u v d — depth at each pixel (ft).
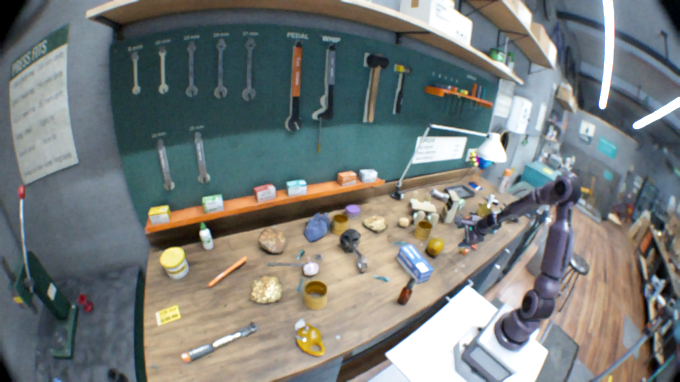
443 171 5.488
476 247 3.315
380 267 2.912
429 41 3.125
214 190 2.839
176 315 1.874
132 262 2.592
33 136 0.882
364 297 2.488
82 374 0.881
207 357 1.602
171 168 2.377
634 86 6.314
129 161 2.007
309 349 1.824
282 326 2.062
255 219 3.377
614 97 12.458
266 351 1.801
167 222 2.423
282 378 1.629
